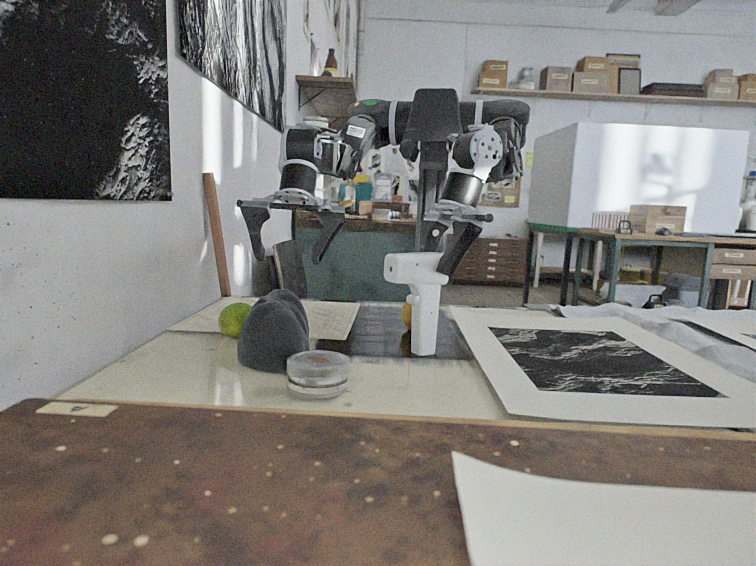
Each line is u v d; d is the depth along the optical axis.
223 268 1.171
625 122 6.902
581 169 3.247
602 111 6.879
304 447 0.391
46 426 0.406
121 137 0.748
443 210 0.777
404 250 2.302
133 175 0.790
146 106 0.828
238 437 0.403
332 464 0.368
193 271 1.086
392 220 2.416
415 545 0.284
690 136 3.238
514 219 7.099
